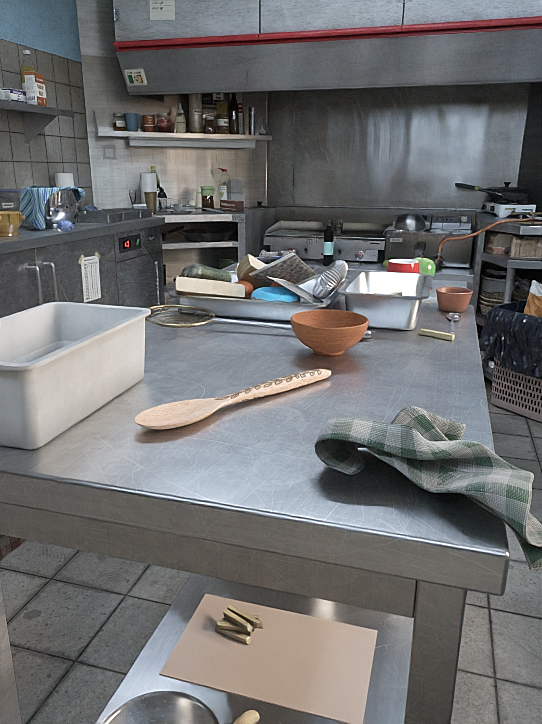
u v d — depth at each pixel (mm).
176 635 1208
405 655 1163
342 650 1170
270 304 1090
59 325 824
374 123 4066
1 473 566
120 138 3962
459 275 3516
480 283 3973
